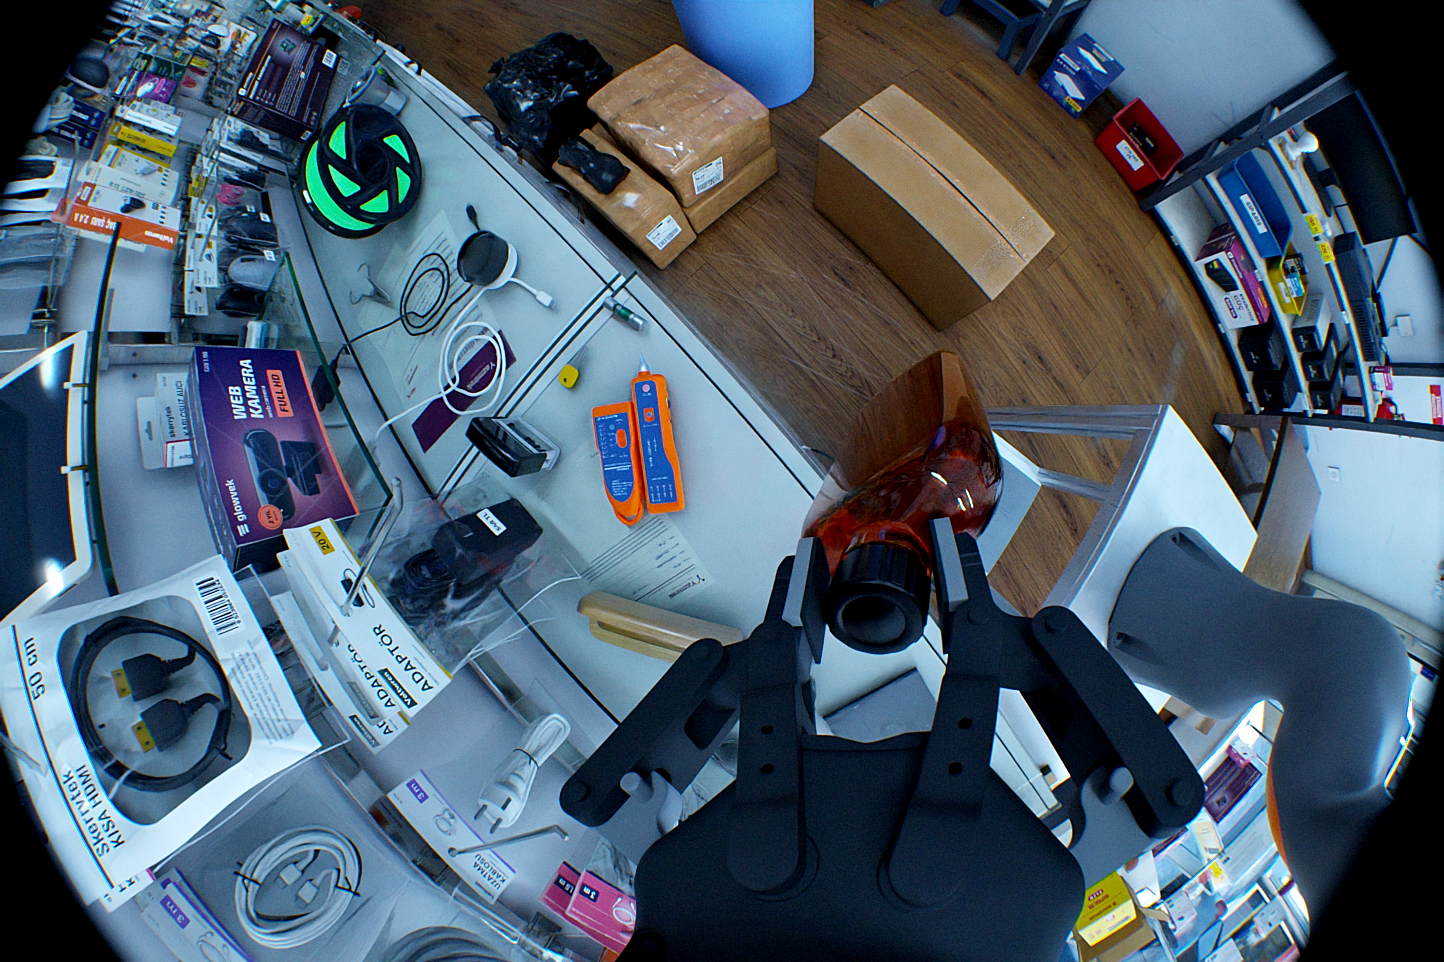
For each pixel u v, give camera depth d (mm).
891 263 1139
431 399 457
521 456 394
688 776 96
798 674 93
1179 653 263
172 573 171
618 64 1284
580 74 1138
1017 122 1012
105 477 119
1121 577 379
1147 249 959
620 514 443
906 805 56
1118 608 376
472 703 399
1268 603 161
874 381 1302
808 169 1234
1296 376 503
